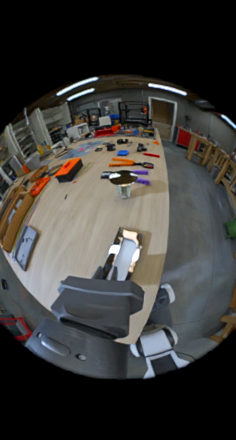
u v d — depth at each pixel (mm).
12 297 578
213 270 736
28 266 200
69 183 338
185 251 898
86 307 68
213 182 1424
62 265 205
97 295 87
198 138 1064
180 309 623
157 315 526
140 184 301
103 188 303
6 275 767
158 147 473
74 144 671
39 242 235
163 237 221
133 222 243
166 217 243
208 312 482
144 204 264
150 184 291
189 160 1800
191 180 1399
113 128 738
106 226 243
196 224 1020
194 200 1186
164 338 159
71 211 272
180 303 658
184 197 1214
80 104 1262
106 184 310
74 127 660
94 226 245
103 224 246
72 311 59
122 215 253
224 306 401
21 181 466
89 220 254
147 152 424
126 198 277
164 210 252
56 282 185
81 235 237
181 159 1796
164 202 264
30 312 555
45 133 1166
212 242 890
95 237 232
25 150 1293
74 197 297
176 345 330
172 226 1035
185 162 1732
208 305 539
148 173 328
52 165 479
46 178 385
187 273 793
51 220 266
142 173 319
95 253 215
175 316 593
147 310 151
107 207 267
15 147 578
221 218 1020
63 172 303
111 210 262
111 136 646
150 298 164
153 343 151
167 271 835
